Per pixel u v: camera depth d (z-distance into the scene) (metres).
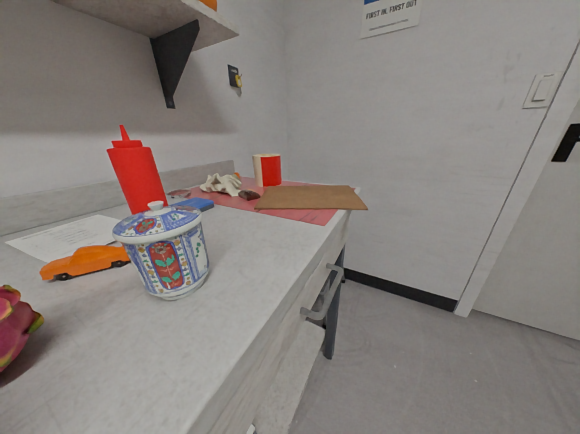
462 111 0.852
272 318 0.201
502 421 0.749
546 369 0.906
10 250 0.324
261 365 0.233
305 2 0.979
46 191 0.414
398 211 1.136
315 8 0.969
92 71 0.461
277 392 0.717
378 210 1.190
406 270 1.246
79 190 0.456
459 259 1.075
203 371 0.149
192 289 0.221
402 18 0.832
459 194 0.967
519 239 0.978
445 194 0.995
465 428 0.734
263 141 1.079
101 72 0.474
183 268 0.198
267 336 0.198
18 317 0.140
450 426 0.740
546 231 0.920
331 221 0.396
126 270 0.266
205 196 0.582
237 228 0.378
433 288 1.205
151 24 0.482
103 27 0.464
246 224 0.394
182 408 0.129
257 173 0.656
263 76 0.986
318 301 1.308
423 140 0.956
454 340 1.042
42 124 0.410
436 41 0.812
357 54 0.956
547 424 0.738
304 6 0.987
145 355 0.161
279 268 0.261
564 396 0.813
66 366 0.155
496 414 0.768
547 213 0.896
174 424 0.122
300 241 0.325
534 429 0.727
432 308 1.233
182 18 0.461
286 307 0.230
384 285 1.358
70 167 0.457
